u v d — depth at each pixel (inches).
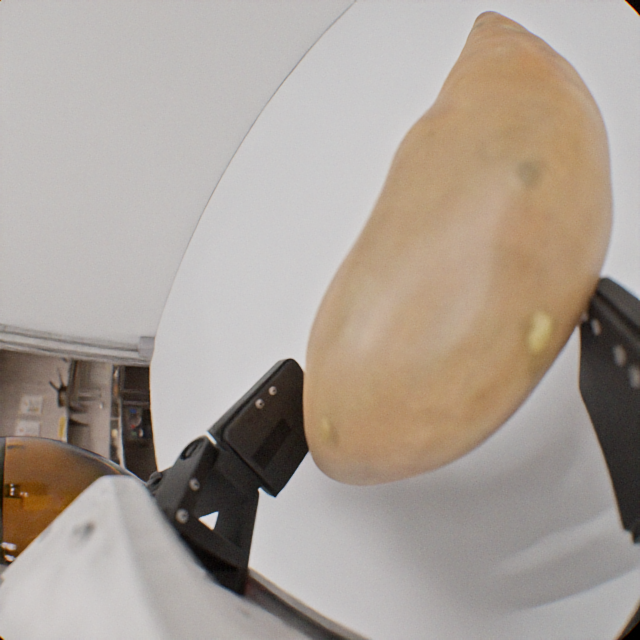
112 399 84.14
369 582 2.73
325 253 4.93
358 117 4.88
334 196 5.02
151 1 4.07
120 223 11.98
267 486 2.50
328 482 3.86
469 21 2.59
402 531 2.69
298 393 3.21
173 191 12.27
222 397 7.38
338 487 3.69
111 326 17.21
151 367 20.20
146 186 11.23
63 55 3.91
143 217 12.51
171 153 10.55
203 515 2.23
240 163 10.73
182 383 11.11
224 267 9.00
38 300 11.87
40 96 4.59
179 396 11.33
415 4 3.75
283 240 6.19
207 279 10.36
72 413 71.24
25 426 52.64
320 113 6.20
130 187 10.77
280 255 6.16
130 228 12.56
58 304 13.11
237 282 7.82
